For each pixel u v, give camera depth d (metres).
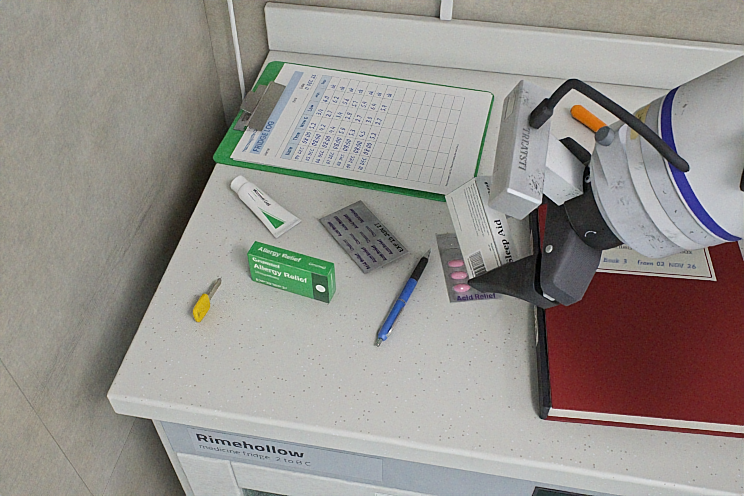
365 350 0.724
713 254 0.776
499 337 0.734
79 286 0.810
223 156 0.914
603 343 0.701
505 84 1.019
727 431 0.661
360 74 1.030
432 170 0.892
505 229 0.572
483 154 0.920
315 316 0.752
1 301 0.673
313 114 0.966
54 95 0.715
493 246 0.565
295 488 0.808
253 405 0.683
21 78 0.660
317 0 1.024
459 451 0.653
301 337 0.735
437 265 0.798
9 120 0.651
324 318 0.750
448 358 0.718
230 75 1.146
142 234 0.954
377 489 0.773
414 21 1.000
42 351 0.753
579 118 0.953
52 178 0.730
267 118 0.954
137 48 0.874
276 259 0.744
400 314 0.743
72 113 0.751
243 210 0.854
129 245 0.920
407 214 0.850
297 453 0.740
